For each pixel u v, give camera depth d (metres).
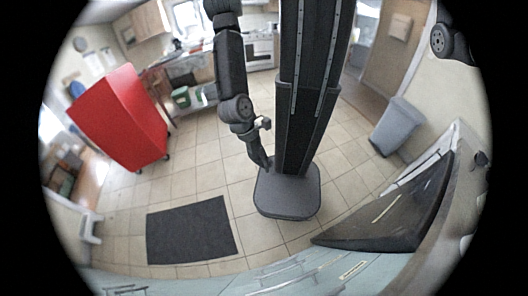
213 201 0.976
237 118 0.267
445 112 0.490
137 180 1.085
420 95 0.708
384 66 1.748
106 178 1.067
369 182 0.984
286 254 0.704
